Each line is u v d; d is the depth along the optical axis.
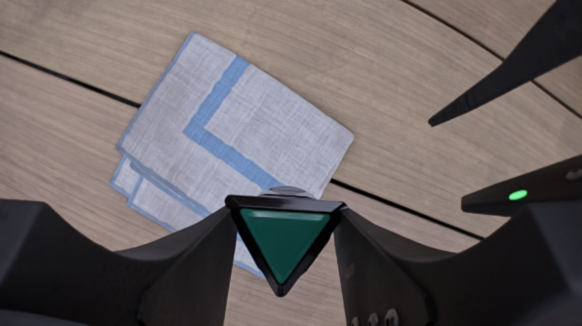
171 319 0.063
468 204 0.100
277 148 0.294
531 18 0.315
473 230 0.321
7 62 0.268
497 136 0.318
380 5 0.299
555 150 0.328
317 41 0.296
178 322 0.067
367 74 0.302
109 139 0.285
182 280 0.070
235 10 0.288
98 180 0.286
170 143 0.286
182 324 0.069
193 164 0.289
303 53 0.296
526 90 0.319
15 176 0.276
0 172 0.274
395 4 0.300
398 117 0.307
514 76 0.068
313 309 0.311
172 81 0.284
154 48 0.284
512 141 0.320
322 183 0.301
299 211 0.123
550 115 0.324
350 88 0.301
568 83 0.325
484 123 0.316
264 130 0.292
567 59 0.054
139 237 0.292
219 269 0.107
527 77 0.065
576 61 0.324
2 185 0.275
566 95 0.325
